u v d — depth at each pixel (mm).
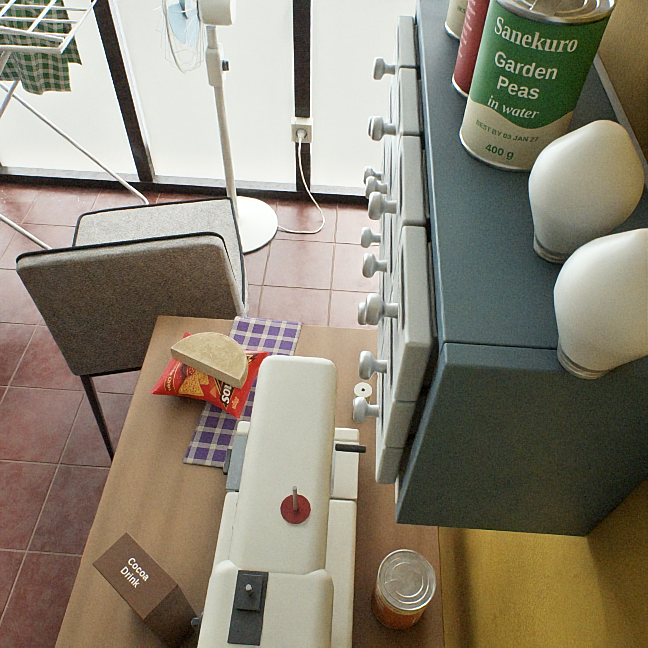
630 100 472
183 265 1166
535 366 320
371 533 899
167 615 693
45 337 2057
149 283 1197
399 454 458
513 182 418
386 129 537
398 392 390
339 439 912
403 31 592
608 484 419
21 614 1510
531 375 322
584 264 271
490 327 336
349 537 819
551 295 352
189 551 876
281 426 681
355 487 864
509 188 414
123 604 828
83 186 2559
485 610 791
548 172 321
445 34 553
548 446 382
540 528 490
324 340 1125
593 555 484
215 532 894
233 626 550
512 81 378
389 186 571
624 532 436
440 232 384
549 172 321
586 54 364
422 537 897
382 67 599
